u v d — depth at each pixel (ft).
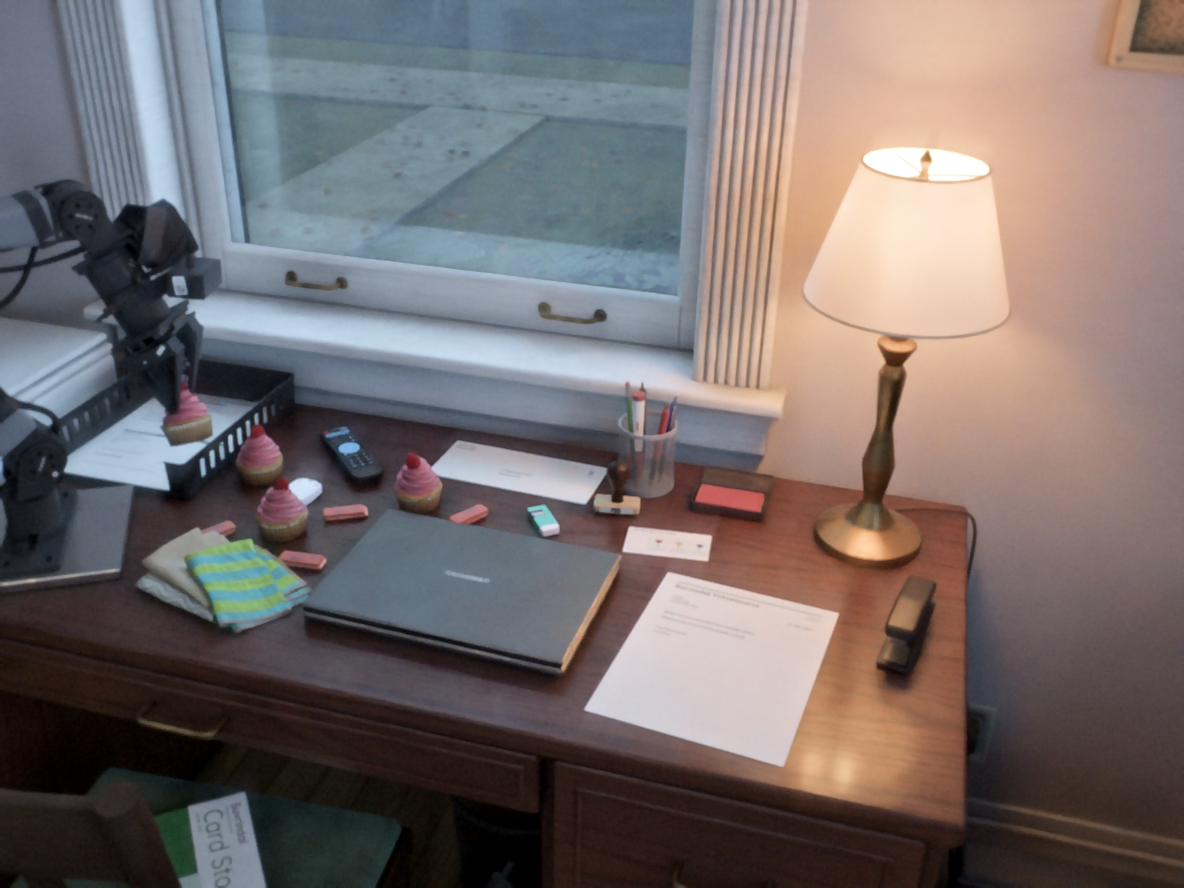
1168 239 4.691
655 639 4.427
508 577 4.623
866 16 4.623
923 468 5.440
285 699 4.230
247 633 4.416
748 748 3.919
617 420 5.710
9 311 6.536
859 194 4.287
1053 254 4.840
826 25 4.679
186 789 5.036
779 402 5.302
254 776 7.132
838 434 5.480
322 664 4.264
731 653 4.362
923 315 4.201
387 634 4.377
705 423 5.584
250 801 4.983
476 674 4.233
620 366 5.614
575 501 5.299
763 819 3.826
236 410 5.990
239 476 5.450
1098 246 4.777
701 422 5.588
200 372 6.154
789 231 5.103
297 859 4.713
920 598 4.398
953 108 4.689
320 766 7.218
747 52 4.745
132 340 4.604
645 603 4.635
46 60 5.738
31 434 4.616
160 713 4.425
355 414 6.032
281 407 6.031
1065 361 5.029
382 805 6.945
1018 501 5.384
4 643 4.495
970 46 4.569
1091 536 5.363
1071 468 5.241
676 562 4.895
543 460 5.629
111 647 4.351
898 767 3.860
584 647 4.382
